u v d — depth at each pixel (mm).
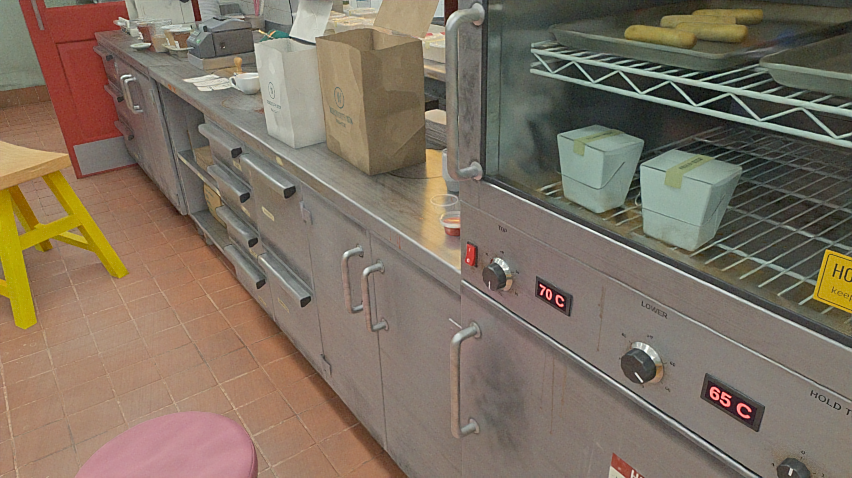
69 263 3076
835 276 548
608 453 867
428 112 1831
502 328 993
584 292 816
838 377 569
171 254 3124
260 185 1957
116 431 2054
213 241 2883
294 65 1668
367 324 1435
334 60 1544
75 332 2556
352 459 1916
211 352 2409
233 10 3528
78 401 2190
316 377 2258
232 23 2709
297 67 1676
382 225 1335
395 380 1528
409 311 1351
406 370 1455
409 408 1509
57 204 3725
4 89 5645
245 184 2094
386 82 1485
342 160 1667
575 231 791
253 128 1943
